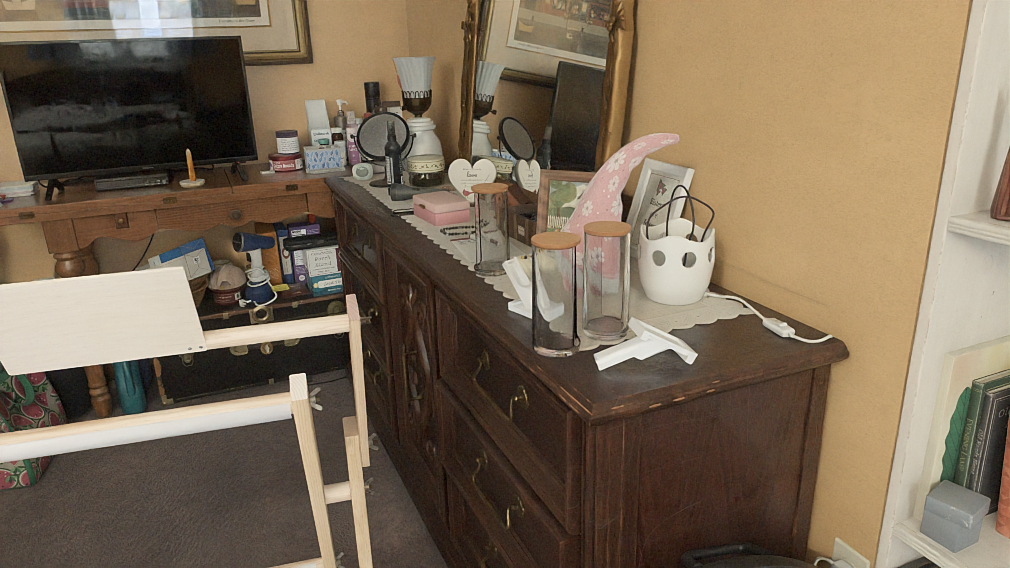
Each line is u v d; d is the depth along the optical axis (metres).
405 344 1.911
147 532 1.945
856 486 1.181
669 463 1.072
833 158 1.121
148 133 2.459
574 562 1.118
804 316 1.227
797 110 1.171
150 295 0.769
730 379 1.036
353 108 3.005
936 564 1.173
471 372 1.499
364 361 2.615
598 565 1.067
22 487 2.155
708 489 1.123
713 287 1.373
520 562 1.324
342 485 1.100
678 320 1.220
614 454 1.014
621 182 1.262
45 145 2.342
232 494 2.097
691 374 1.033
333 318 0.875
